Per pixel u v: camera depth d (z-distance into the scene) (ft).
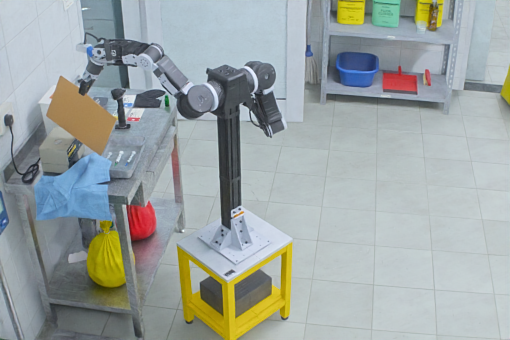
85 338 9.564
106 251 9.617
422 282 10.837
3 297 8.822
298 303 10.512
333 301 10.533
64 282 9.977
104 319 10.241
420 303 10.440
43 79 9.572
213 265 8.954
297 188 13.069
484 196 12.761
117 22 15.069
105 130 8.450
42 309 10.100
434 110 15.590
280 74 14.564
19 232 9.201
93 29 15.045
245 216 9.821
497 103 15.889
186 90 7.695
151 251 10.572
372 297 10.589
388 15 14.831
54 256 10.448
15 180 8.627
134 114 10.008
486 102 15.927
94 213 8.523
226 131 8.334
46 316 9.935
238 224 9.171
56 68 9.975
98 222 11.184
